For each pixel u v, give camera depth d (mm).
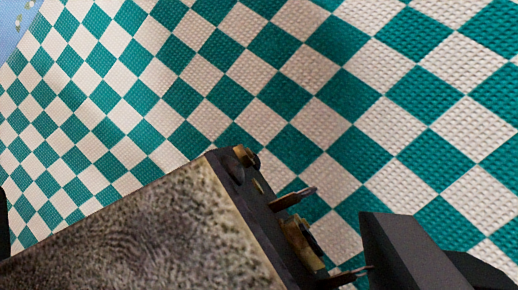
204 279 56
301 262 61
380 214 65
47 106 207
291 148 136
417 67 115
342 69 127
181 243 58
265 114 141
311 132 132
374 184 122
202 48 155
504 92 105
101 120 186
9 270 72
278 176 139
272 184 140
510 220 104
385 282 55
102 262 63
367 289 123
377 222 62
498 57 105
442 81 112
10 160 226
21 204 221
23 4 219
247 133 145
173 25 163
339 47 127
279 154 139
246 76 145
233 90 148
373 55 122
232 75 148
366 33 123
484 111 107
